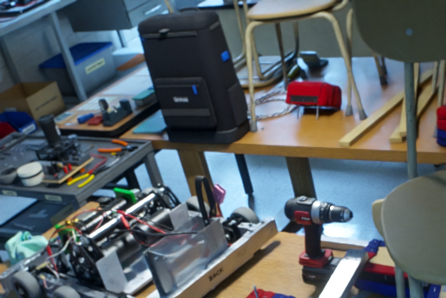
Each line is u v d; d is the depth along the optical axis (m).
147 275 2.279
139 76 3.917
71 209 3.443
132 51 6.511
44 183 3.085
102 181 3.008
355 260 1.956
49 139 3.265
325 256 2.085
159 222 2.300
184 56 2.870
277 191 4.293
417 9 1.439
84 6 5.965
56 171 3.053
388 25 1.446
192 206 2.450
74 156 3.116
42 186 3.064
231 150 3.043
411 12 1.441
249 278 2.200
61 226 2.268
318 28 4.635
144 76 3.899
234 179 4.534
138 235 2.290
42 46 6.047
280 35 3.209
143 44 2.929
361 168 4.314
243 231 2.296
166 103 2.998
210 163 4.793
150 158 3.215
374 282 1.965
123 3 5.767
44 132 3.252
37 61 6.030
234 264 2.206
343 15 4.504
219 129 3.000
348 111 2.993
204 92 2.893
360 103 2.918
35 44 5.994
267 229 2.282
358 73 3.368
